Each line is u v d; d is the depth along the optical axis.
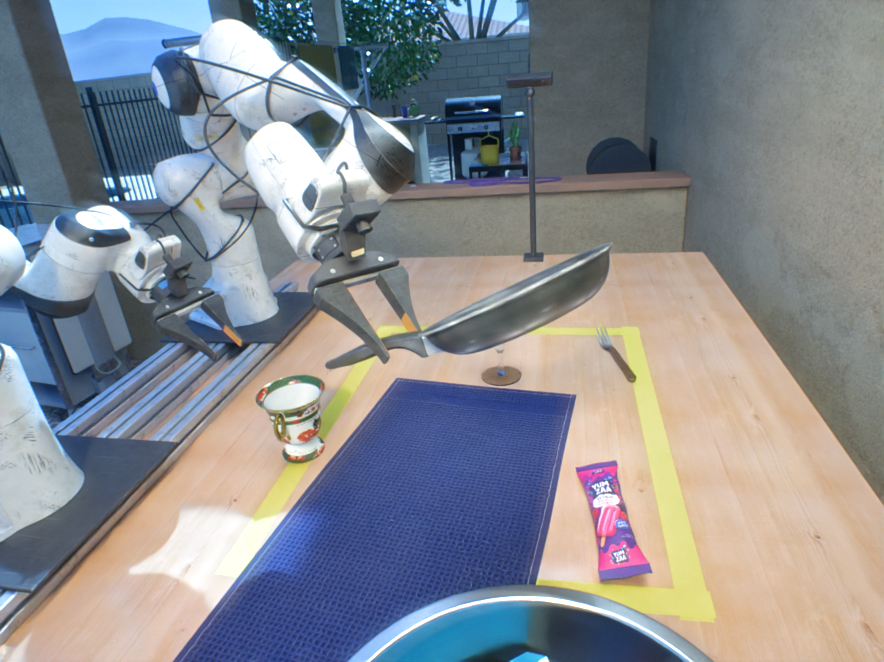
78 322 2.578
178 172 1.173
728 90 1.897
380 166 0.721
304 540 0.749
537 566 0.681
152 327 3.193
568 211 2.582
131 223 0.954
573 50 3.418
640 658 0.454
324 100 0.727
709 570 0.657
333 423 1.005
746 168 1.742
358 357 0.634
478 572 0.679
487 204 2.623
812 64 1.289
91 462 0.871
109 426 0.976
